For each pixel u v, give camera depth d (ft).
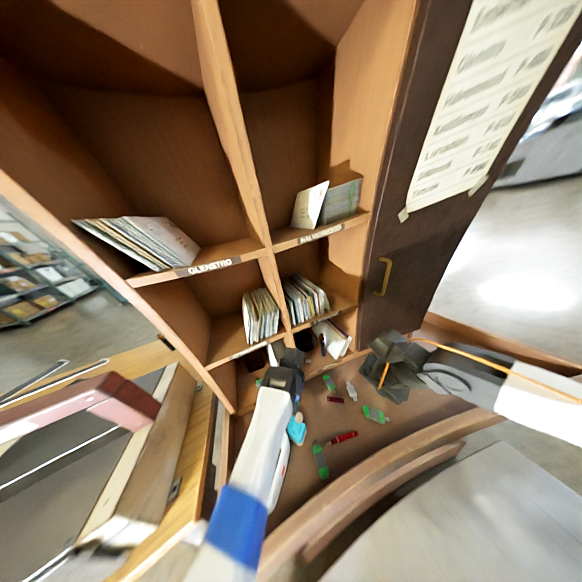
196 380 2.666
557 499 1.566
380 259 1.594
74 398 1.365
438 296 7.106
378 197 1.336
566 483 3.334
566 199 12.166
